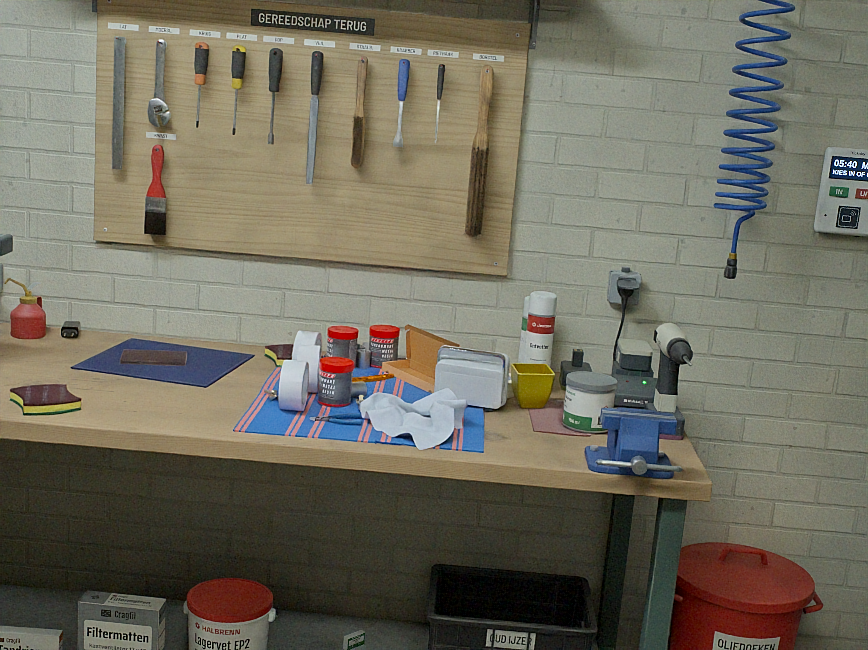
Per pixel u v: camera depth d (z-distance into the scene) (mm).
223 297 3082
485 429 2576
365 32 2901
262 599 2867
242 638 2800
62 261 3075
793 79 2912
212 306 3089
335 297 3072
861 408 3092
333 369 2602
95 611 2782
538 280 3045
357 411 2612
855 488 3142
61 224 3053
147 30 2917
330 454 2374
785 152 2952
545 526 3194
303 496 3198
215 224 3020
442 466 2372
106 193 3011
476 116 2938
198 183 2998
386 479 3179
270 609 2855
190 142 2975
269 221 3013
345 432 2469
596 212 3001
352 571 3242
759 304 3040
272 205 3004
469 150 2957
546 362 2858
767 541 3183
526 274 3042
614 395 2617
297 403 2537
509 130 2943
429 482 3177
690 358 2508
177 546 3243
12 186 3035
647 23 2894
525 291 3052
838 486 3142
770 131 2783
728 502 3162
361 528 3213
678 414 2631
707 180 2974
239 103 2950
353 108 2943
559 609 3073
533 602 3071
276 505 3206
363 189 2987
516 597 3070
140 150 2984
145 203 2975
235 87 2895
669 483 2364
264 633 2854
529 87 2937
